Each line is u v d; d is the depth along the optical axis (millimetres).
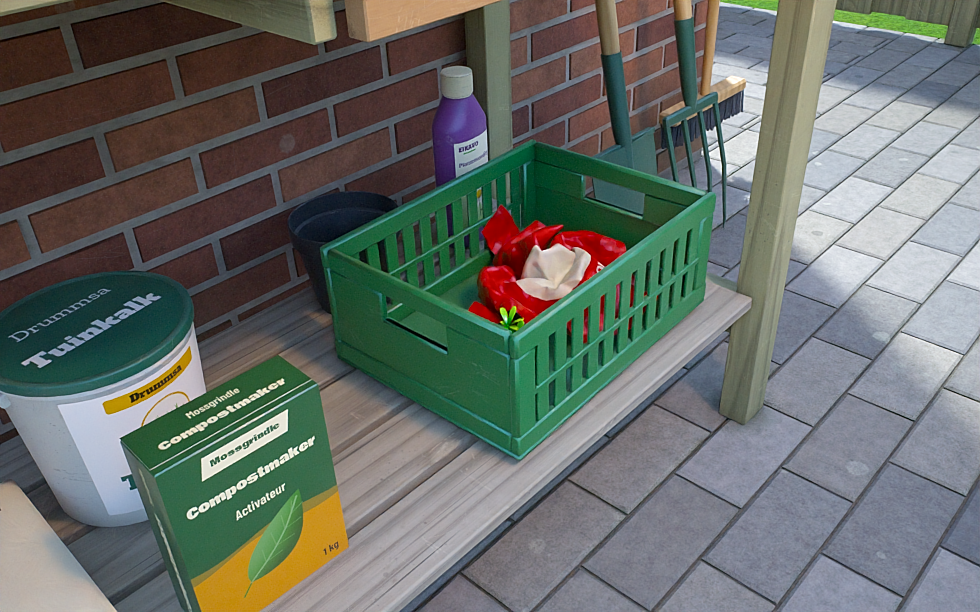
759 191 1106
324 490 778
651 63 1814
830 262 1688
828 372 1401
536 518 1160
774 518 1146
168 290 876
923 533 1116
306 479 755
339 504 801
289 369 739
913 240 1753
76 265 1030
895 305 1555
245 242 1202
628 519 1156
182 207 1115
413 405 1012
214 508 690
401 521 862
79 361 779
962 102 2371
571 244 1203
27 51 907
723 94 1895
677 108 1813
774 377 1395
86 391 757
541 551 1113
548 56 1560
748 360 1238
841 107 2372
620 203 1530
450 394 951
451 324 885
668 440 1279
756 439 1274
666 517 1154
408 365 982
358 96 1264
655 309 1054
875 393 1352
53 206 989
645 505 1173
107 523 864
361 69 1248
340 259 973
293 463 736
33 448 816
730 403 1298
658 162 1986
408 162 1384
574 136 1703
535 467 919
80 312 847
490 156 1432
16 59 902
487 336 854
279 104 1165
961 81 2509
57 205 991
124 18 970
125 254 1073
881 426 1289
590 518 1157
